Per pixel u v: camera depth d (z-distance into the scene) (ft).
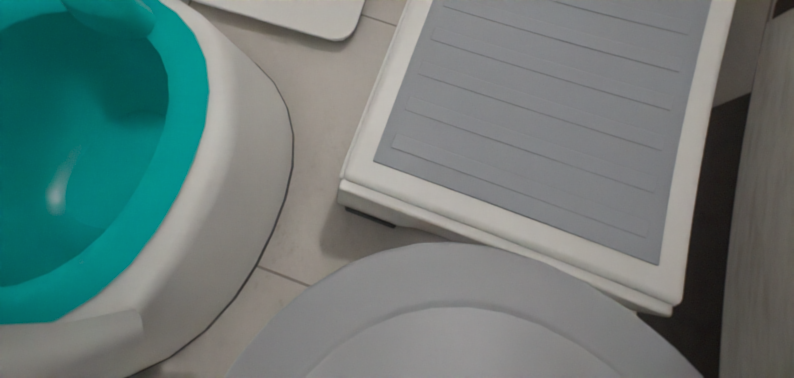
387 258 0.664
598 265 1.085
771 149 1.194
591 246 1.097
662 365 0.621
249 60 1.474
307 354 0.612
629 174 1.138
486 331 0.603
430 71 1.222
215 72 1.180
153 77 1.511
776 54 1.303
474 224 1.116
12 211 1.397
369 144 1.171
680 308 1.296
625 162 1.149
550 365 0.591
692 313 1.252
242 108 1.194
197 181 1.095
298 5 1.704
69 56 1.390
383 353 0.595
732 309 1.143
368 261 0.664
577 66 1.226
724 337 1.142
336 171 1.597
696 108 1.197
